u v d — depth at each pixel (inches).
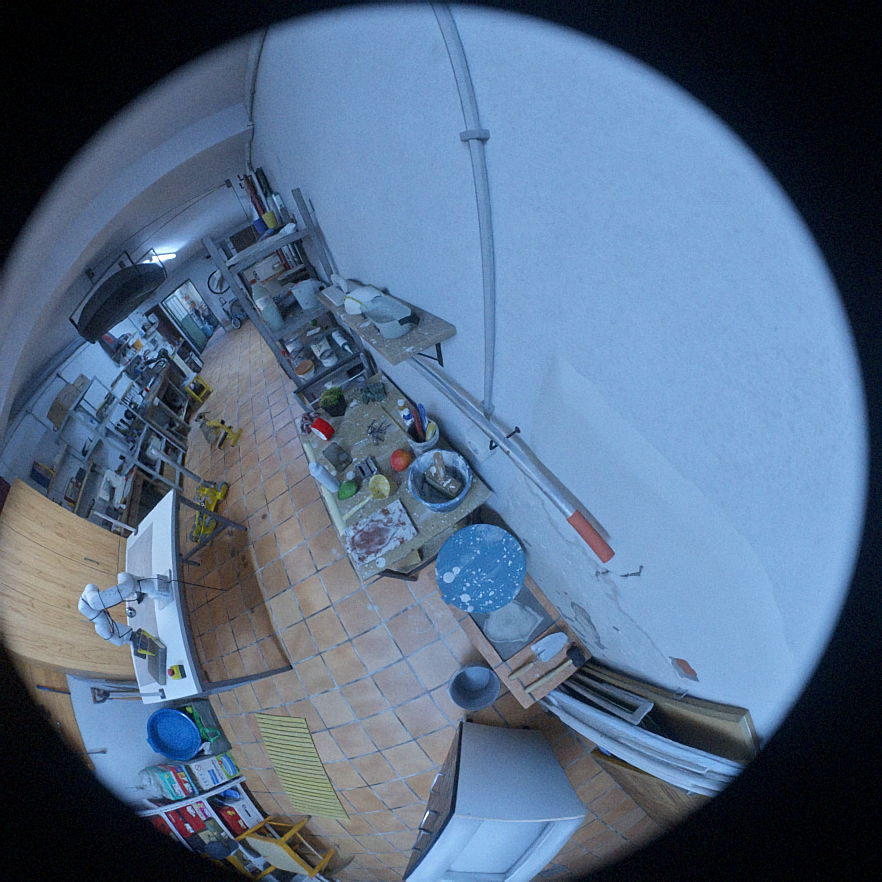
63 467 31.68
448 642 45.31
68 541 21.07
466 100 2.85
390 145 7.51
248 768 24.03
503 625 32.55
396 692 40.28
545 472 17.04
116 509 47.22
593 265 6.00
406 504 31.65
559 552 21.37
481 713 34.32
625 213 3.53
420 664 43.46
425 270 15.43
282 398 103.64
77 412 43.00
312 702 39.88
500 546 29.65
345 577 57.68
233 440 94.49
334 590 56.22
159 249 54.68
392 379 45.74
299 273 44.75
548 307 9.31
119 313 34.02
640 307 5.44
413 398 40.64
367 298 20.54
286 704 39.40
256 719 35.88
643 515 9.45
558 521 18.74
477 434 23.10
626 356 7.19
